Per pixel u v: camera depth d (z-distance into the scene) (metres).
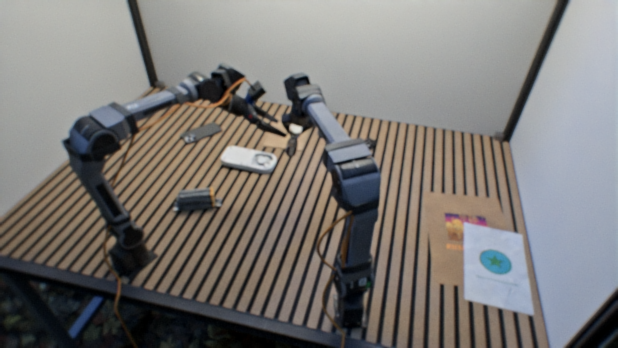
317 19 1.480
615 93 0.882
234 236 1.192
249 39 1.594
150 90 1.807
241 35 1.591
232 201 1.301
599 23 1.018
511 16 1.326
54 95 1.332
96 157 0.841
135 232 1.016
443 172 1.442
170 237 1.183
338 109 1.705
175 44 1.687
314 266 1.121
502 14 1.329
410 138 1.592
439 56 1.464
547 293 1.032
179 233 1.195
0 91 1.152
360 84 1.607
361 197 0.770
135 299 1.043
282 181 1.380
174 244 1.164
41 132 1.308
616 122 0.857
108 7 1.497
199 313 1.008
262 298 1.041
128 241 1.012
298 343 0.989
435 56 1.467
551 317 0.988
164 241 1.171
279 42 1.573
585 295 0.855
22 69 1.206
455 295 1.066
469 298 1.058
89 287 1.056
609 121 0.885
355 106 1.676
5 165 1.207
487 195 1.358
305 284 1.077
